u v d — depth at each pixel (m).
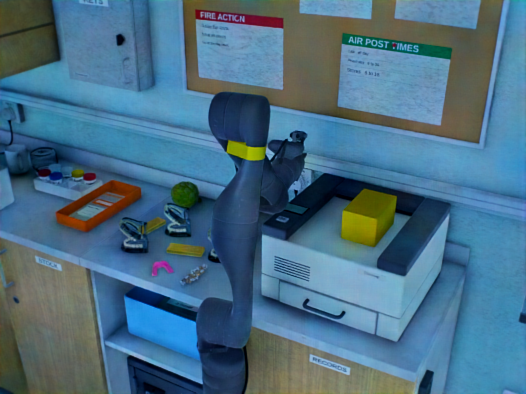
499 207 1.726
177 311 2.165
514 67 1.588
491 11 1.547
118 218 2.091
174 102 2.140
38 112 2.478
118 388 2.203
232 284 1.246
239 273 1.236
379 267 1.470
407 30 1.662
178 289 1.743
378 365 1.505
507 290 1.846
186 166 2.231
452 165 1.769
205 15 1.929
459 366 2.034
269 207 1.446
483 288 1.880
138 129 2.230
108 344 2.067
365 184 1.804
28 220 2.070
